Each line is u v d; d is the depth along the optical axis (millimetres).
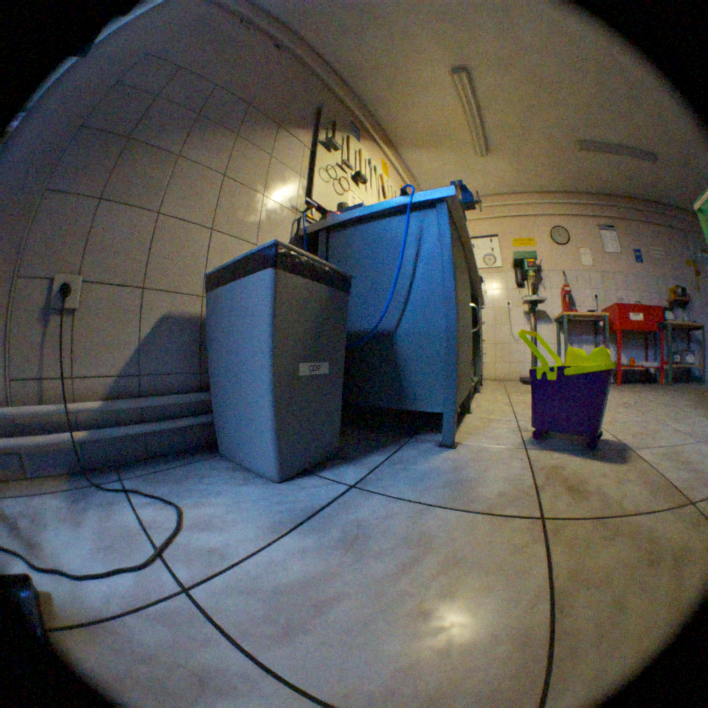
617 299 2052
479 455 661
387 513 412
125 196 406
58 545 116
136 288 500
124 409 478
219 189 678
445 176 2620
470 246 1089
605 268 2107
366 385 917
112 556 172
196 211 623
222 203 701
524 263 2436
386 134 1976
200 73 412
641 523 184
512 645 108
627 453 445
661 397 977
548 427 683
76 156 213
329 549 312
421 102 1477
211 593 188
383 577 253
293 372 543
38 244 213
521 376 2803
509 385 2372
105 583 120
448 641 139
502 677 72
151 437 542
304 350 570
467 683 78
